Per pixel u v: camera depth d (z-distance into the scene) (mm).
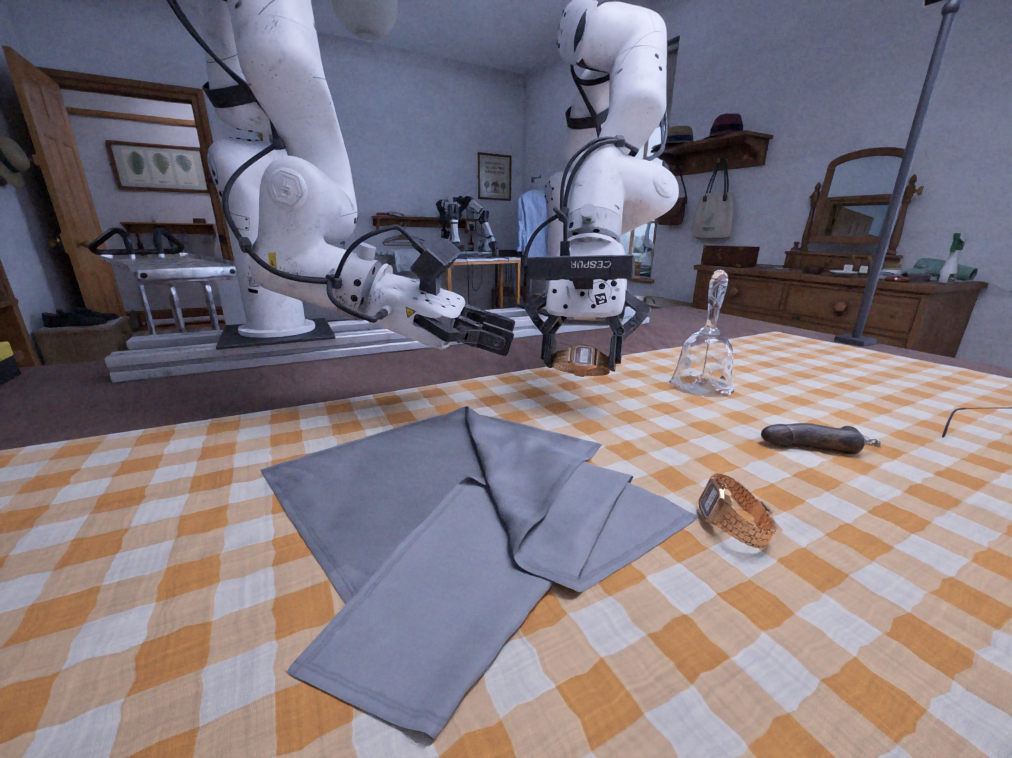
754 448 477
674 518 354
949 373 751
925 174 1869
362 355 806
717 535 338
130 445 460
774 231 2475
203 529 335
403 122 4121
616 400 606
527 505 359
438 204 4049
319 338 747
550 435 497
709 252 2331
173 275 1559
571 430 513
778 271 2027
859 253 2125
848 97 2074
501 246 4978
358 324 891
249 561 304
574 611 268
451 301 516
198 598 272
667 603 275
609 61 647
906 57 1870
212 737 199
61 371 691
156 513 352
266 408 564
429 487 393
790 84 2292
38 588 278
